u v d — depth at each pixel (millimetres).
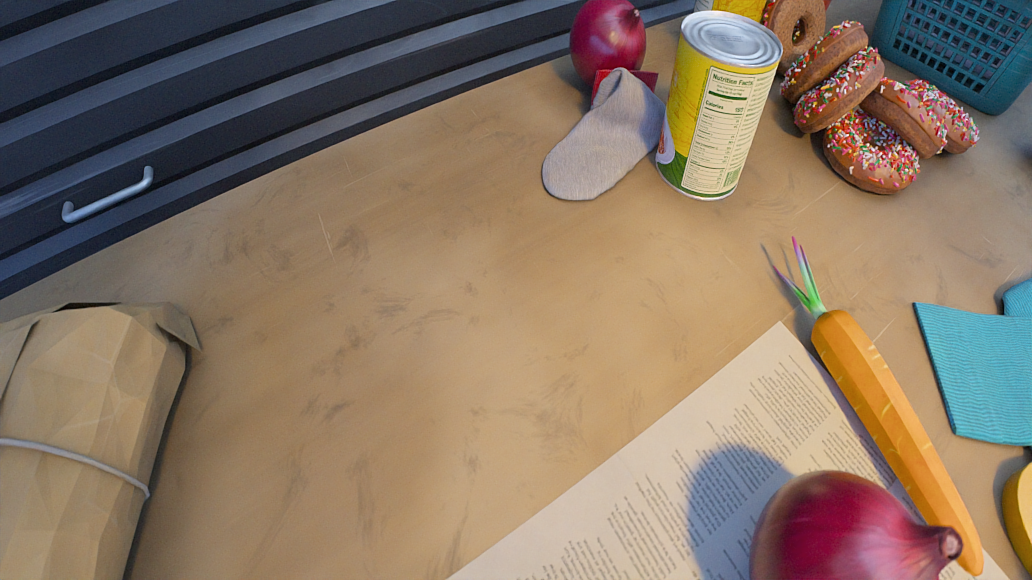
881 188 359
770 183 376
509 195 367
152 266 329
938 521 204
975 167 395
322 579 213
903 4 467
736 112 308
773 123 427
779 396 266
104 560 182
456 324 298
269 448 250
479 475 243
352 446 251
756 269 323
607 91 384
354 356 284
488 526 228
